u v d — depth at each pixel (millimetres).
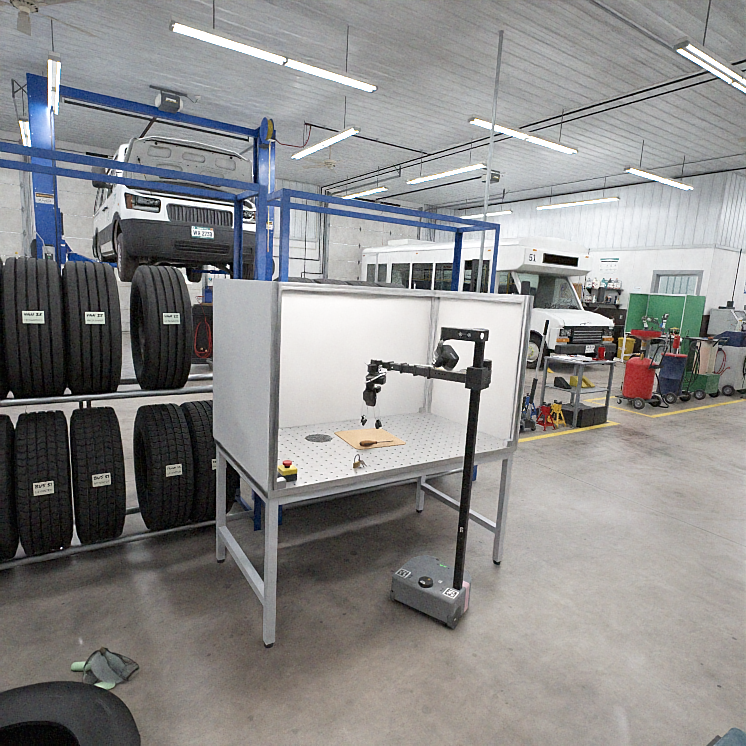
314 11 5680
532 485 4120
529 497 3872
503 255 10794
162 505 2667
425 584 2356
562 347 9959
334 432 2833
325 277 16309
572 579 2777
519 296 2663
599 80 7099
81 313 2313
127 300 13286
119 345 2420
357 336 3031
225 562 2756
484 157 11449
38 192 7789
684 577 2860
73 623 2215
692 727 1849
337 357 2980
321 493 2137
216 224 7186
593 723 1842
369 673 2022
